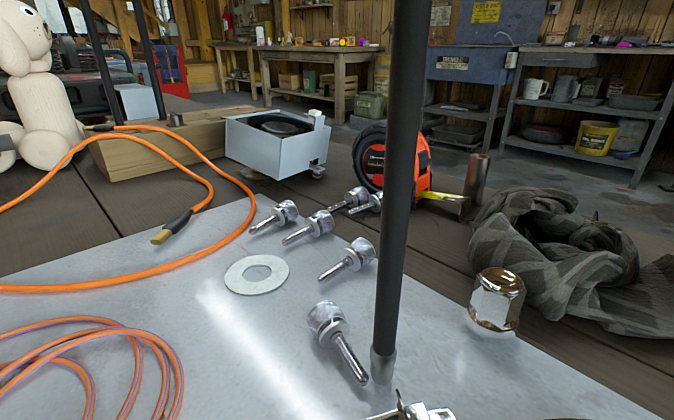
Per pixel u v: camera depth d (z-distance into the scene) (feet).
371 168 1.026
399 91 0.286
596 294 0.569
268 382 0.473
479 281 0.508
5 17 1.090
